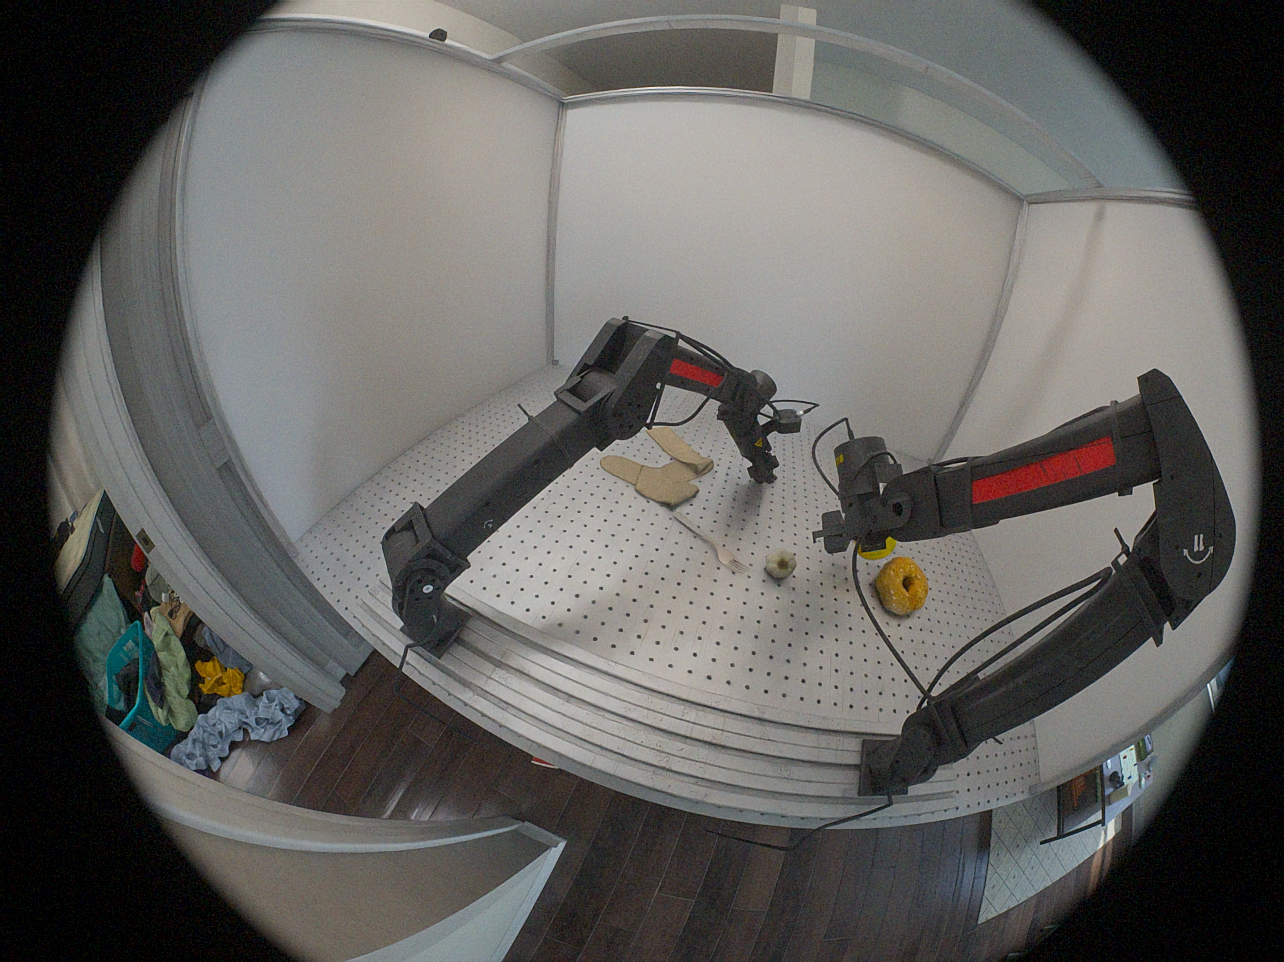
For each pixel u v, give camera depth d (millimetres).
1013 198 360
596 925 387
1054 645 96
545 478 326
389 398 574
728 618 443
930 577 517
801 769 246
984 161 556
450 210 518
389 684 926
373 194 336
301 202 218
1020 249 426
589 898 473
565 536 533
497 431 760
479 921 151
